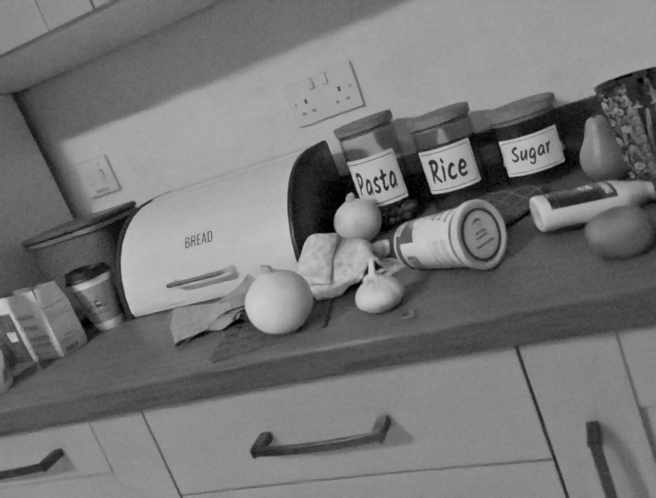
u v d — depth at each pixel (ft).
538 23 3.497
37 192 4.598
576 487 2.197
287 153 3.827
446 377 2.215
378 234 3.590
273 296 2.350
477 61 3.655
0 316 3.573
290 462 2.569
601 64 3.468
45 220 4.597
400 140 3.946
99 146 4.674
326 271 2.859
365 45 3.824
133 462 2.853
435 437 2.311
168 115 4.408
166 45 4.237
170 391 2.558
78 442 2.922
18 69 3.870
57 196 4.751
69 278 3.602
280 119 4.154
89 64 4.470
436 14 3.643
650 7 3.316
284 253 3.227
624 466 2.116
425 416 2.296
